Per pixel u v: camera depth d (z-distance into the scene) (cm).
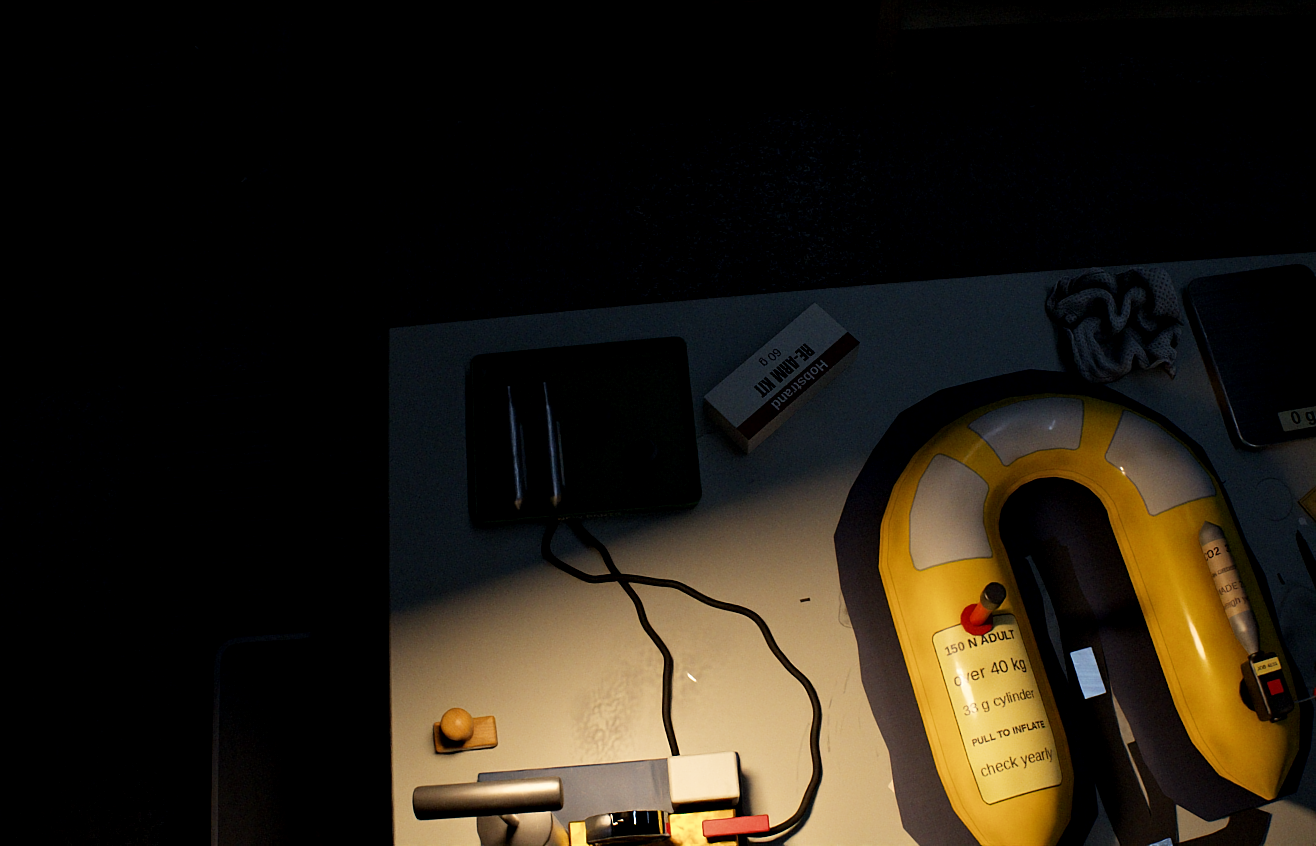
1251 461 141.9
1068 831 125.9
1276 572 136.5
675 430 145.3
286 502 240.6
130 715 224.6
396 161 271.3
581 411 146.6
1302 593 135.4
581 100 276.1
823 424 145.5
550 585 138.8
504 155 270.9
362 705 217.8
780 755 130.7
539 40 283.3
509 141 272.3
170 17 291.2
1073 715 130.8
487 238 262.6
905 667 133.4
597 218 263.7
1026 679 122.7
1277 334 146.3
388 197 267.6
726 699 133.3
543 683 134.5
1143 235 258.6
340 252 262.5
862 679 133.3
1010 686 121.8
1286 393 143.2
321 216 266.3
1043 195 263.1
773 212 263.0
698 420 146.1
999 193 263.5
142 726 223.8
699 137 271.1
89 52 288.1
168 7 292.5
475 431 143.9
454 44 283.8
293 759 210.0
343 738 221.8
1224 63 276.5
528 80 278.8
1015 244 258.4
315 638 186.8
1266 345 145.8
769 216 262.7
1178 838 125.5
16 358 255.3
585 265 259.3
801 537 140.2
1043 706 122.3
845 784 129.3
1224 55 277.5
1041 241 258.6
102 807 217.9
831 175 266.3
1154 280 145.0
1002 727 120.2
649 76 278.2
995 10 265.8
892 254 258.2
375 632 186.7
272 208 267.6
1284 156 266.0
